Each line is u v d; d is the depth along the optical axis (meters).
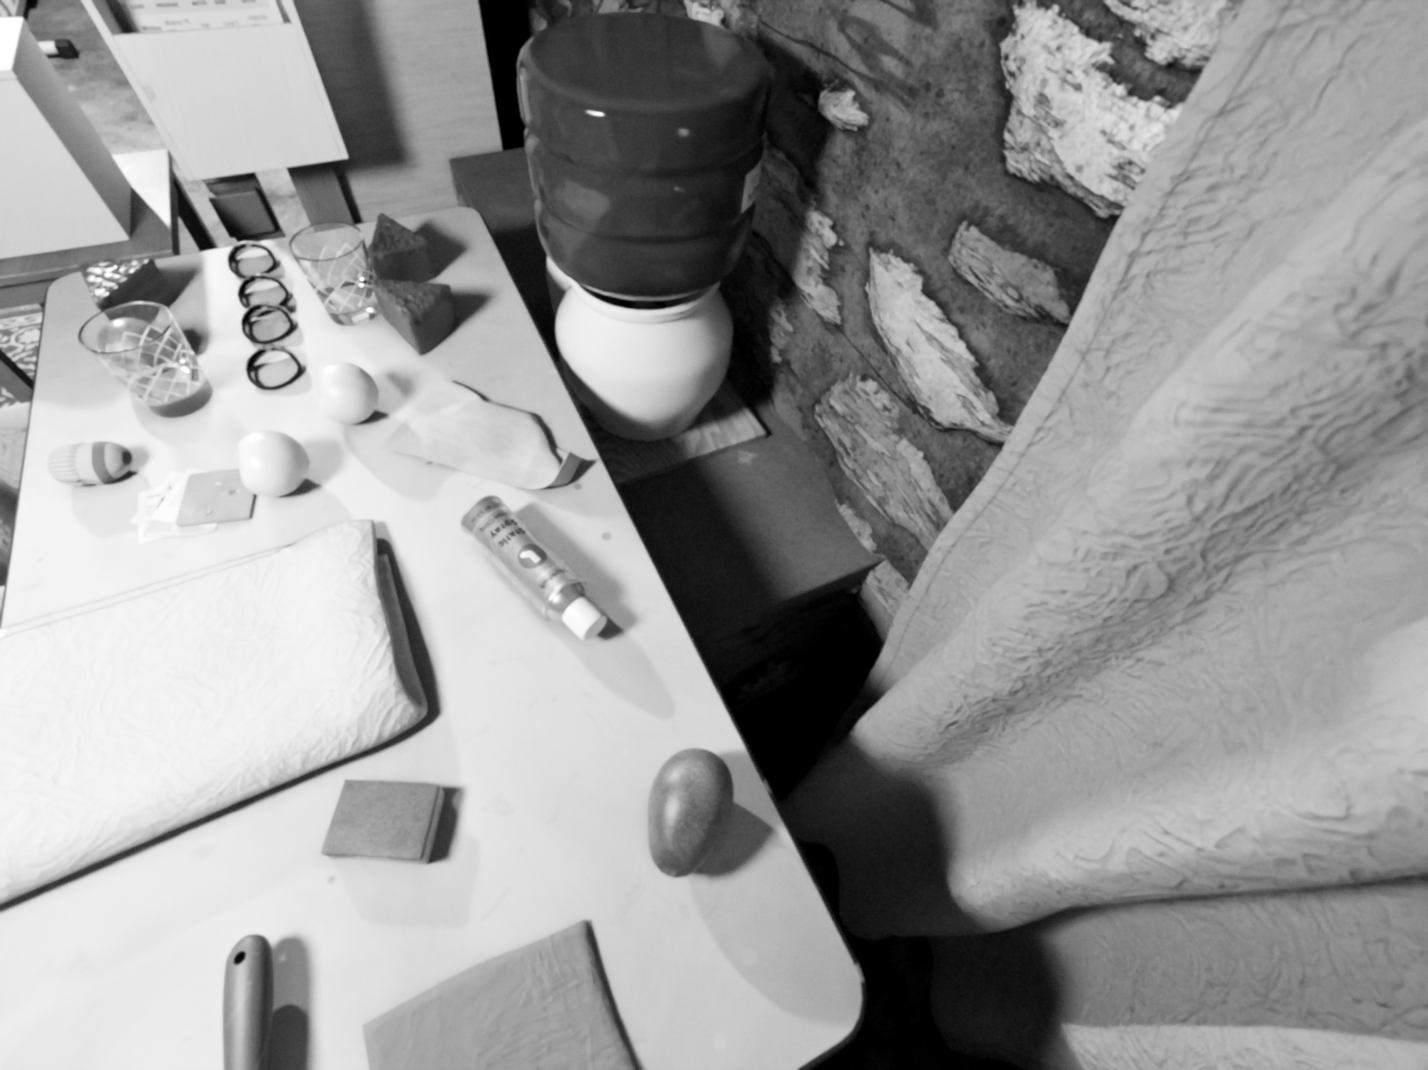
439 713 0.622
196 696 0.598
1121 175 0.481
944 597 0.727
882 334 0.795
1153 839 0.443
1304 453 0.319
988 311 0.654
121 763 0.555
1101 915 0.670
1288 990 0.468
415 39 1.372
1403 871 0.336
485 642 0.667
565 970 0.507
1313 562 0.369
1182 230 0.392
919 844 0.858
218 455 0.782
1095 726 0.541
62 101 1.009
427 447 0.792
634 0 1.133
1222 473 0.340
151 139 2.620
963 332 0.695
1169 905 0.580
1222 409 0.319
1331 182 0.327
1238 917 0.517
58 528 0.711
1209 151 0.359
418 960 0.509
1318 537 0.361
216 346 0.890
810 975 0.520
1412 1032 0.389
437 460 0.787
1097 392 0.483
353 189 1.536
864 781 0.829
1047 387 0.503
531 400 0.867
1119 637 0.466
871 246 0.769
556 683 0.647
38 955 0.498
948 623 0.739
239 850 0.545
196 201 2.392
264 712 0.582
